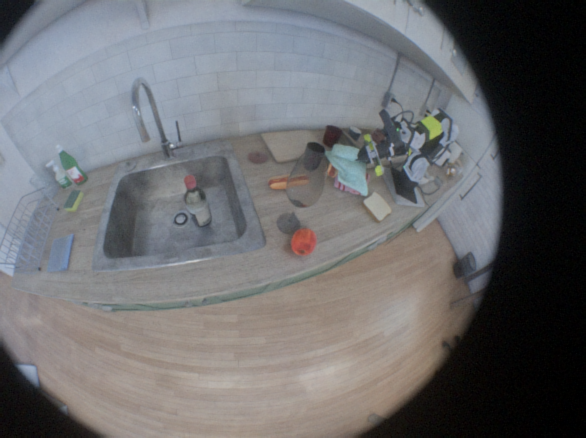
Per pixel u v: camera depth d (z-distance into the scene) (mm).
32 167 543
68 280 357
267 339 903
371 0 132
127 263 408
